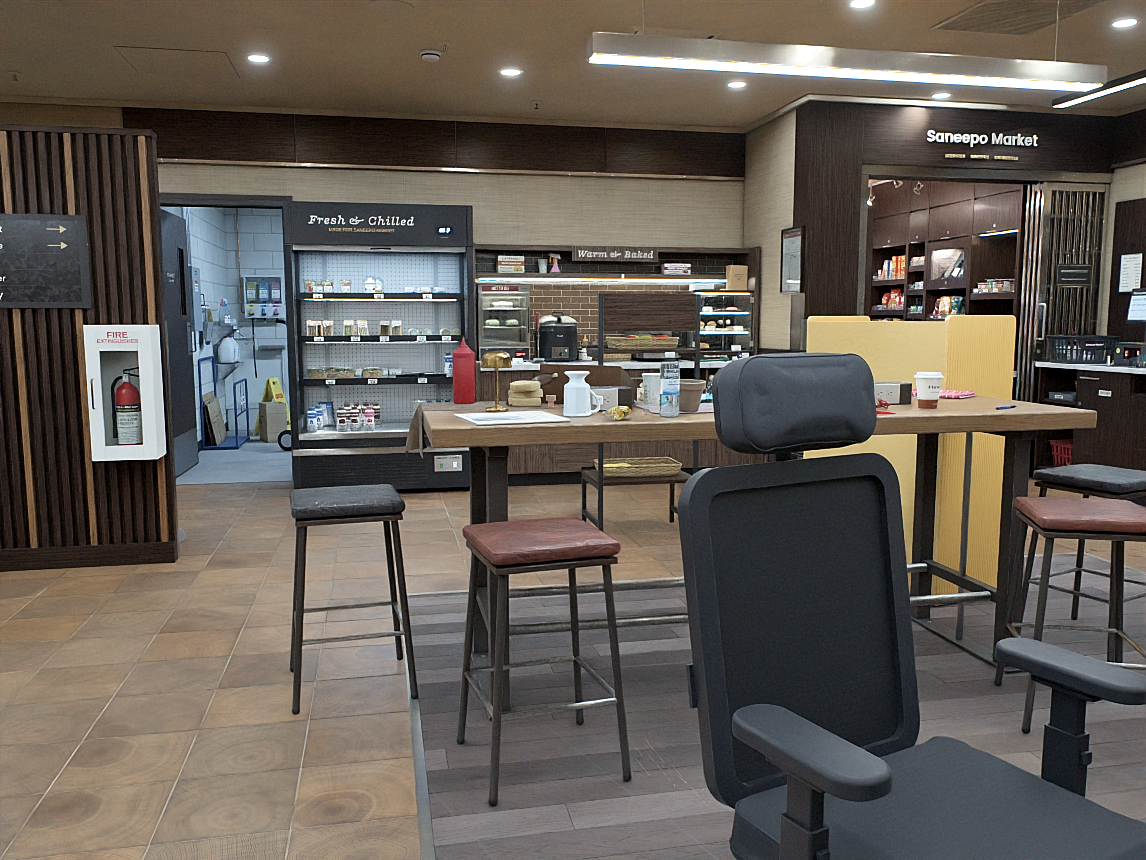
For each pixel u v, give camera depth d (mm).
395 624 3361
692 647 1521
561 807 2373
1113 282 7012
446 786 2480
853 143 6529
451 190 7135
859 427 1614
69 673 3275
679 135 7435
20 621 3839
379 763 2609
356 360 7028
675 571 4586
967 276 7838
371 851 2178
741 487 1559
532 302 7354
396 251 6906
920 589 3801
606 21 4843
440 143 7055
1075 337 6636
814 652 1631
